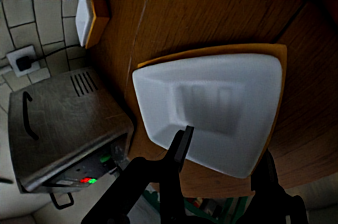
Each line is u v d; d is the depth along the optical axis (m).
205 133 0.102
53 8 0.131
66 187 0.179
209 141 0.095
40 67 0.211
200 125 0.102
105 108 0.220
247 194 0.118
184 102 0.106
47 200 0.856
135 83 0.102
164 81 0.109
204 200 1.756
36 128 0.130
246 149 0.062
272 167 0.054
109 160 0.273
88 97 0.217
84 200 1.235
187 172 0.199
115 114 0.221
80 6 0.134
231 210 1.458
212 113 0.091
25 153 0.100
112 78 0.246
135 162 0.065
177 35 0.099
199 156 0.090
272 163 0.060
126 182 0.056
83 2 0.128
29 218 0.570
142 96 0.109
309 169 0.051
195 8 0.073
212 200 1.664
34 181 0.091
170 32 0.102
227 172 0.072
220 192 0.158
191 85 0.093
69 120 0.171
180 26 0.092
